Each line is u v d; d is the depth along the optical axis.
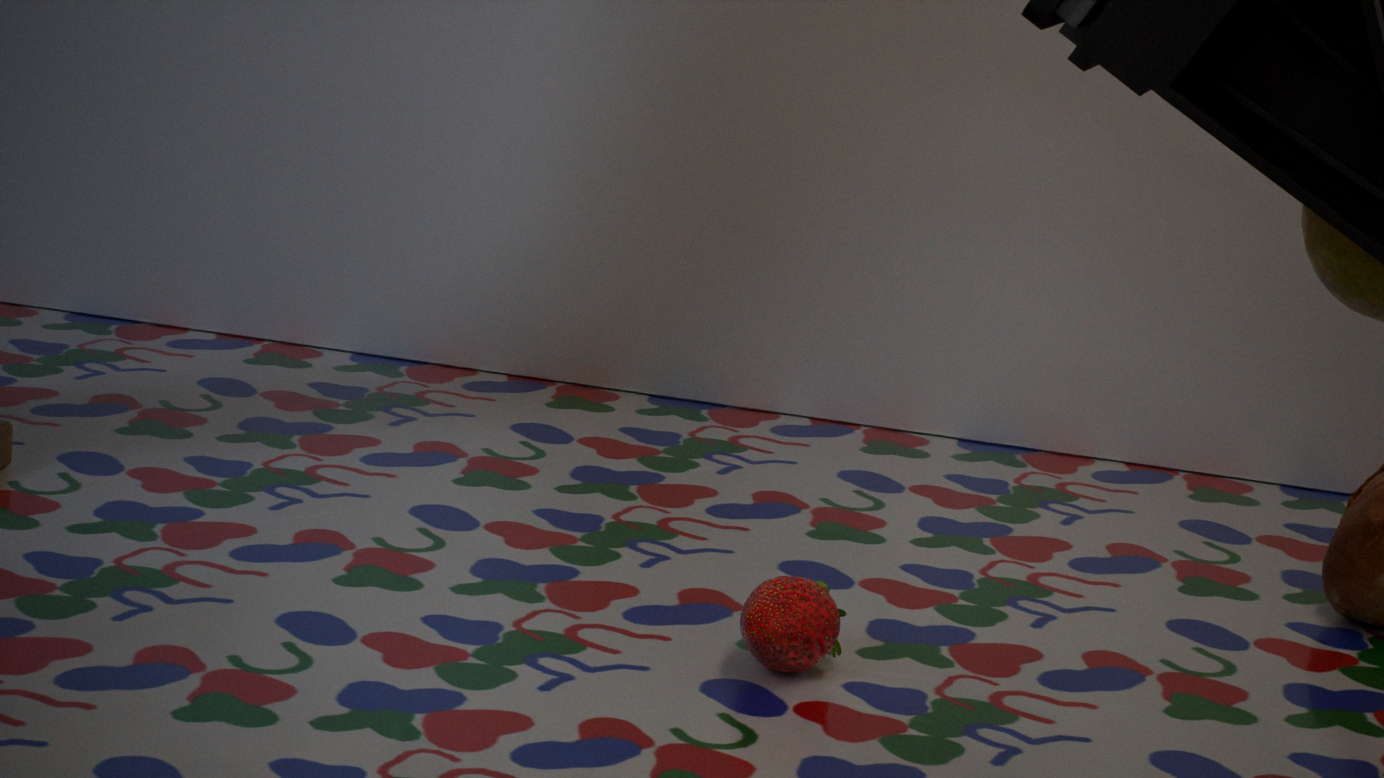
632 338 1.239
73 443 1.070
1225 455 1.194
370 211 1.252
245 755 0.770
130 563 0.930
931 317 1.208
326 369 1.232
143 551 0.944
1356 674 0.940
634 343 1.239
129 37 1.258
